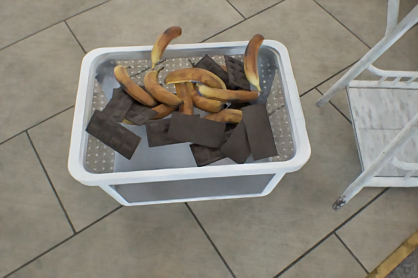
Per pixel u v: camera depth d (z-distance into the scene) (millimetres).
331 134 1118
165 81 835
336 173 1052
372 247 947
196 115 815
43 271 906
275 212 991
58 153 1075
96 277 902
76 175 752
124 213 986
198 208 994
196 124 805
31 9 1388
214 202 1003
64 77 1219
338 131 1123
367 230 970
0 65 1245
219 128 814
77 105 840
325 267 920
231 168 763
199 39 1314
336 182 1038
